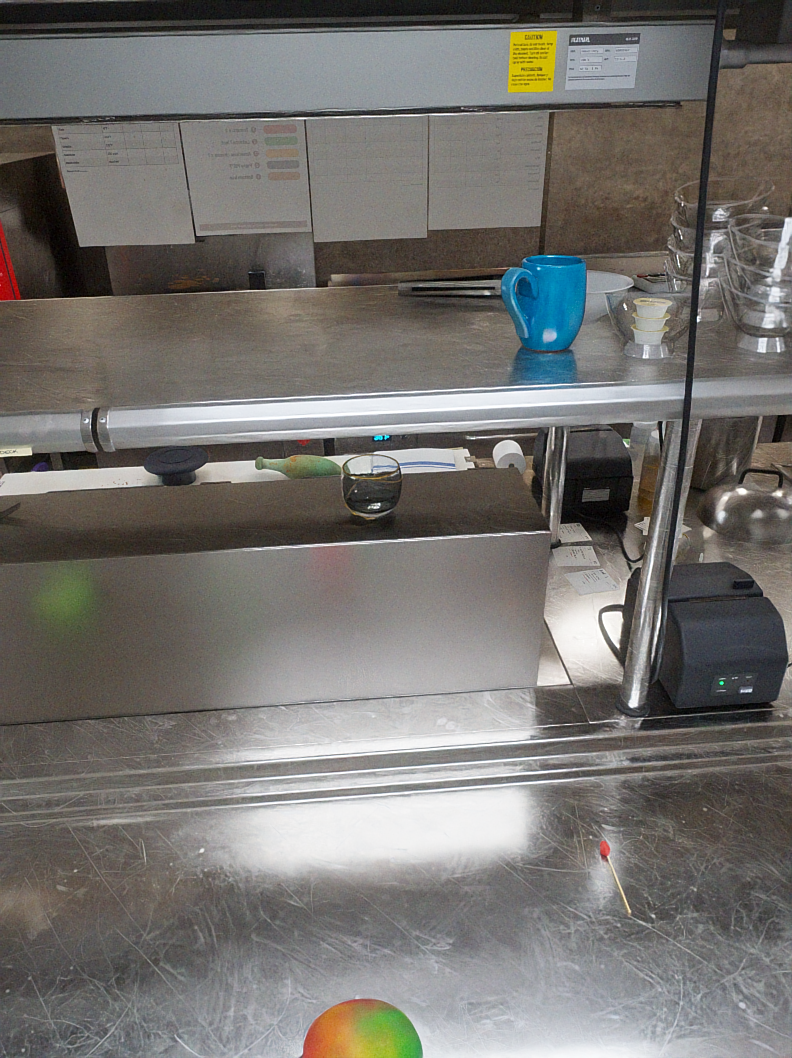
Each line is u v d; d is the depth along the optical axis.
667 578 0.993
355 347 1.026
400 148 1.249
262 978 0.879
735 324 1.082
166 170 1.237
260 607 1.108
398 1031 0.758
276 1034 0.826
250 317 1.179
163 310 1.232
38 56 0.709
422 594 1.119
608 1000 0.849
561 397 0.863
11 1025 0.840
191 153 1.229
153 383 0.914
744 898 0.952
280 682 1.181
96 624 1.100
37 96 0.724
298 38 0.718
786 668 1.142
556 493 1.533
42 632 1.100
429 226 1.321
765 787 1.101
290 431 0.850
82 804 1.080
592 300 1.045
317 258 3.618
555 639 1.329
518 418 0.863
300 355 1.000
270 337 1.078
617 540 1.616
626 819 1.058
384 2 1.006
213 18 1.000
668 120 3.442
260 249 3.391
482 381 0.893
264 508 1.165
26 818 1.075
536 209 1.315
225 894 0.973
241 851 1.028
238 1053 0.810
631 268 3.583
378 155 1.252
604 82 0.755
